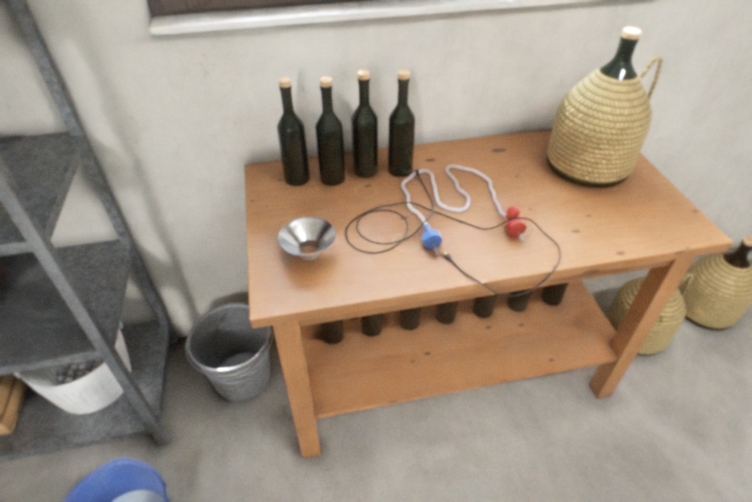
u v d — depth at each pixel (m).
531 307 1.846
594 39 1.534
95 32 1.244
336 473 1.666
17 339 1.382
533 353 1.704
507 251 1.269
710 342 2.036
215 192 1.625
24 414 1.687
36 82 1.293
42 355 1.345
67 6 1.194
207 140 1.498
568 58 1.559
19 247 1.083
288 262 1.242
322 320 1.244
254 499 1.608
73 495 1.377
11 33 1.208
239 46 1.336
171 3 1.246
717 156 1.985
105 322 1.423
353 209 1.386
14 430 1.647
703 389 1.886
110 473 1.441
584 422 1.793
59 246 1.642
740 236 2.379
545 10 1.441
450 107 1.591
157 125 1.435
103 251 1.627
